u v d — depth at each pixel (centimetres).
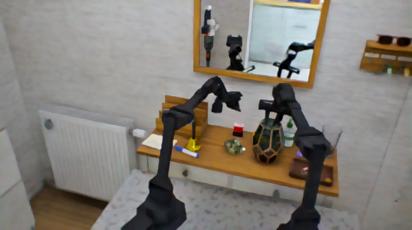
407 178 194.4
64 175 229.5
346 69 154.5
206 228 135.4
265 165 159.5
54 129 211.3
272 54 160.0
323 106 166.0
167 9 166.6
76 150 214.3
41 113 208.6
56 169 229.2
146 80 189.7
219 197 150.7
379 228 189.5
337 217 142.4
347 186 183.0
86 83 203.6
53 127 210.7
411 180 194.3
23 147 233.7
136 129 198.2
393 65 146.3
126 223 129.6
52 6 185.5
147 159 170.3
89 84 203.2
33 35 198.6
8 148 188.9
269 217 141.3
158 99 193.4
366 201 183.9
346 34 147.6
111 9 175.7
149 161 170.3
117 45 184.7
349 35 147.4
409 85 149.6
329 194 145.5
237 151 166.5
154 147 168.2
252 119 181.2
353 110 162.4
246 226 136.8
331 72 157.1
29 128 236.1
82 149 212.7
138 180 158.9
